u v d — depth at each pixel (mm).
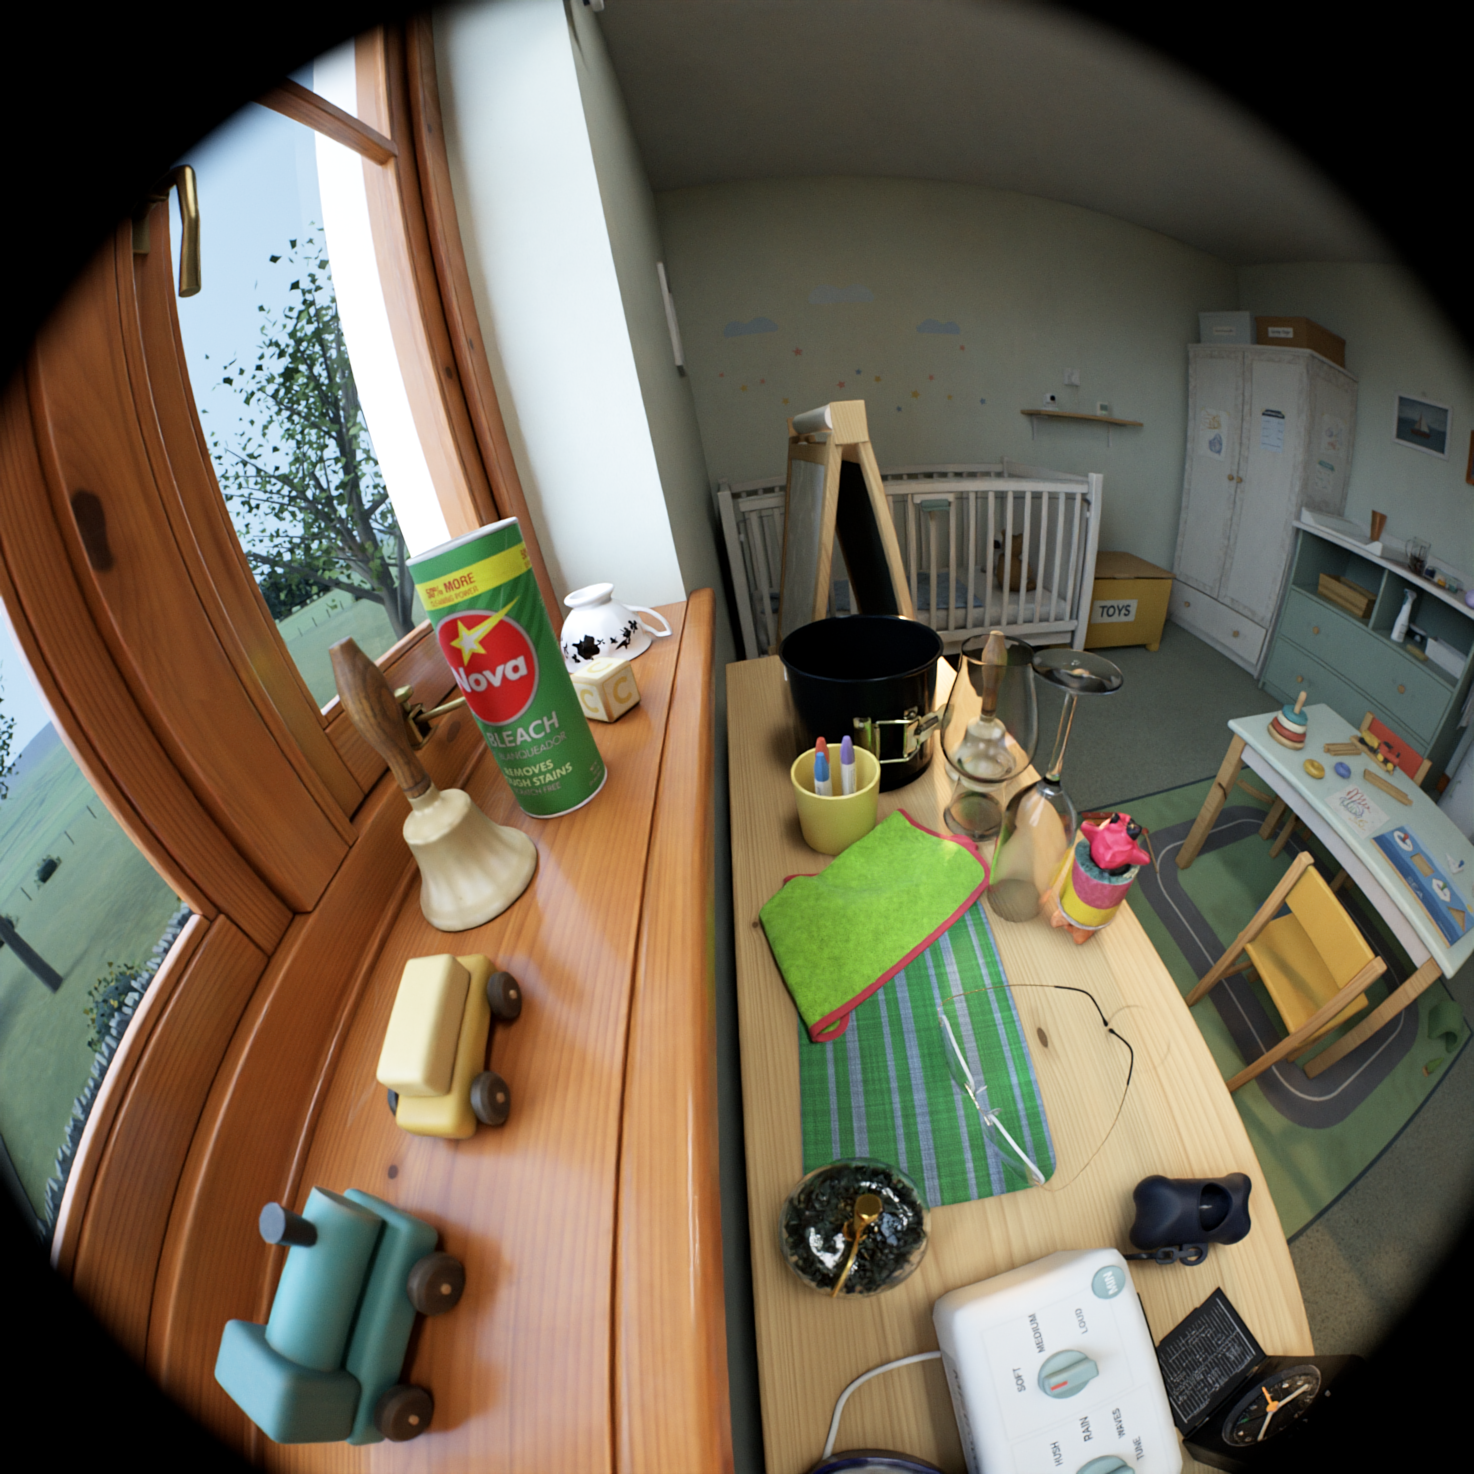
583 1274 114
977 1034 304
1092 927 318
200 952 134
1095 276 1294
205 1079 114
